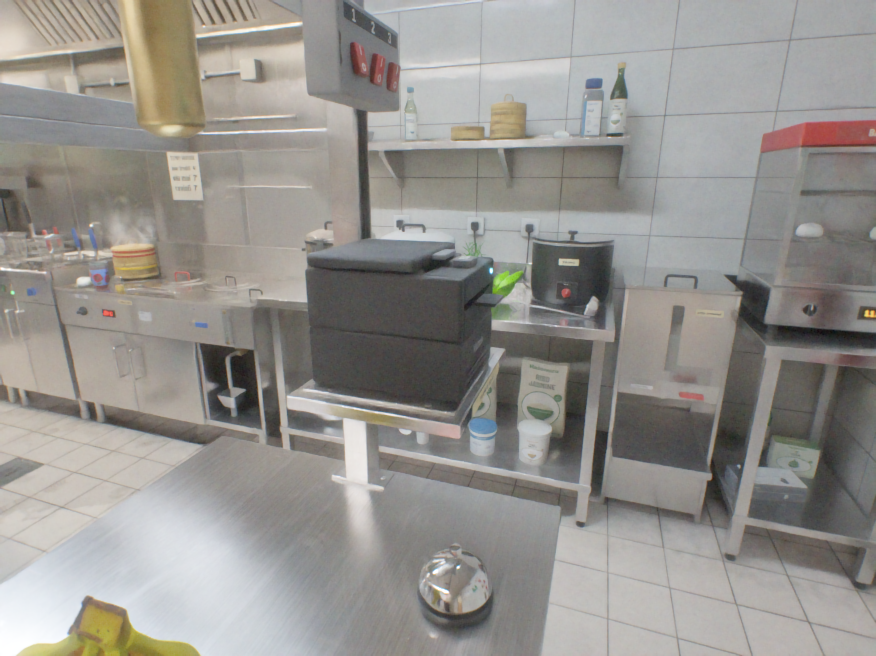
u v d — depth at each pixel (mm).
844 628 1514
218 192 2893
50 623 510
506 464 2027
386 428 2318
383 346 493
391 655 476
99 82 2941
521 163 2277
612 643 1465
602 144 1883
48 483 2233
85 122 554
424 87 2333
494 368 587
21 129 494
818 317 1565
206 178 2895
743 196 2018
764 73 1888
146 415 2872
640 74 2026
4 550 1832
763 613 1566
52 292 2565
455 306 455
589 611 1573
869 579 1634
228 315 2181
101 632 334
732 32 1888
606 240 1923
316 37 473
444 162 2396
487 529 647
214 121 2712
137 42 334
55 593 547
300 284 2368
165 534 638
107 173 3144
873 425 1813
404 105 2388
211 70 2693
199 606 531
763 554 1811
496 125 2055
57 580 565
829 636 1487
